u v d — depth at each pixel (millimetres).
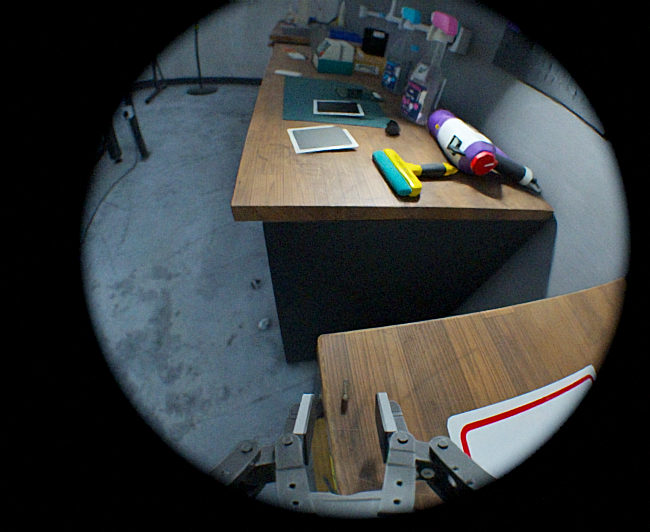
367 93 762
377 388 173
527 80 516
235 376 915
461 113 792
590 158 413
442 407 171
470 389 183
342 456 141
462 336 213
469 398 178
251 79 3047
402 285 616
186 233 1323
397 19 1140
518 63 530
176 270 1163
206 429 769
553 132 489
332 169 425
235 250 1312
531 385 191
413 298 697
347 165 443
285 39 1320
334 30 1647
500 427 165
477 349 207
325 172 415
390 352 193
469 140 453
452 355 200
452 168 485
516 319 235
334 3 2534
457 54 772
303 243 414
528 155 563
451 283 668
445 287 682
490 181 511
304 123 531
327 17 2654
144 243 1223
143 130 1974
